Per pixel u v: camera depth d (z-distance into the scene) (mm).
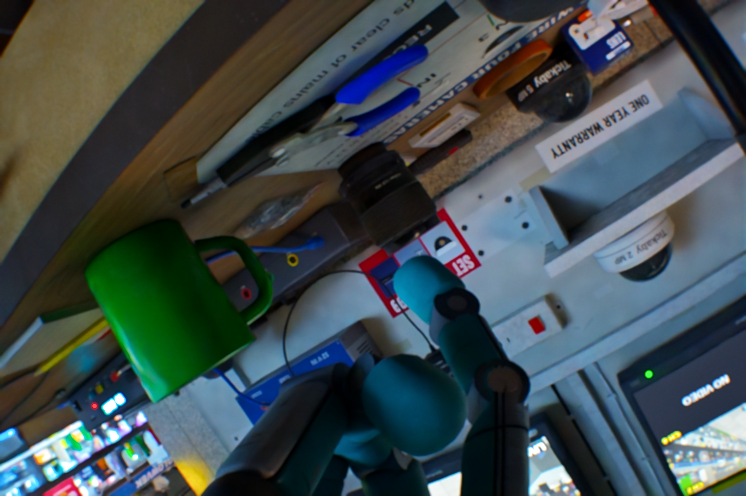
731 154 468
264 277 340
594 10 325
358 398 124
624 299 680
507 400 139
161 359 275
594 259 687
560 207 691
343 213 625
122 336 284
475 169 743
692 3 193
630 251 547
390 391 108
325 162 414
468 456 131
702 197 614
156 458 2971
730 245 610
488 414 136
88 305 353
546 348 734
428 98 414
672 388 609
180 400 1050
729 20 552
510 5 220
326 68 244
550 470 693
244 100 225
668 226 543
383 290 811
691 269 637
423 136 522
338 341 754
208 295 298
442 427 104
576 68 510
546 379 727
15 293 261
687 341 604
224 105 217
